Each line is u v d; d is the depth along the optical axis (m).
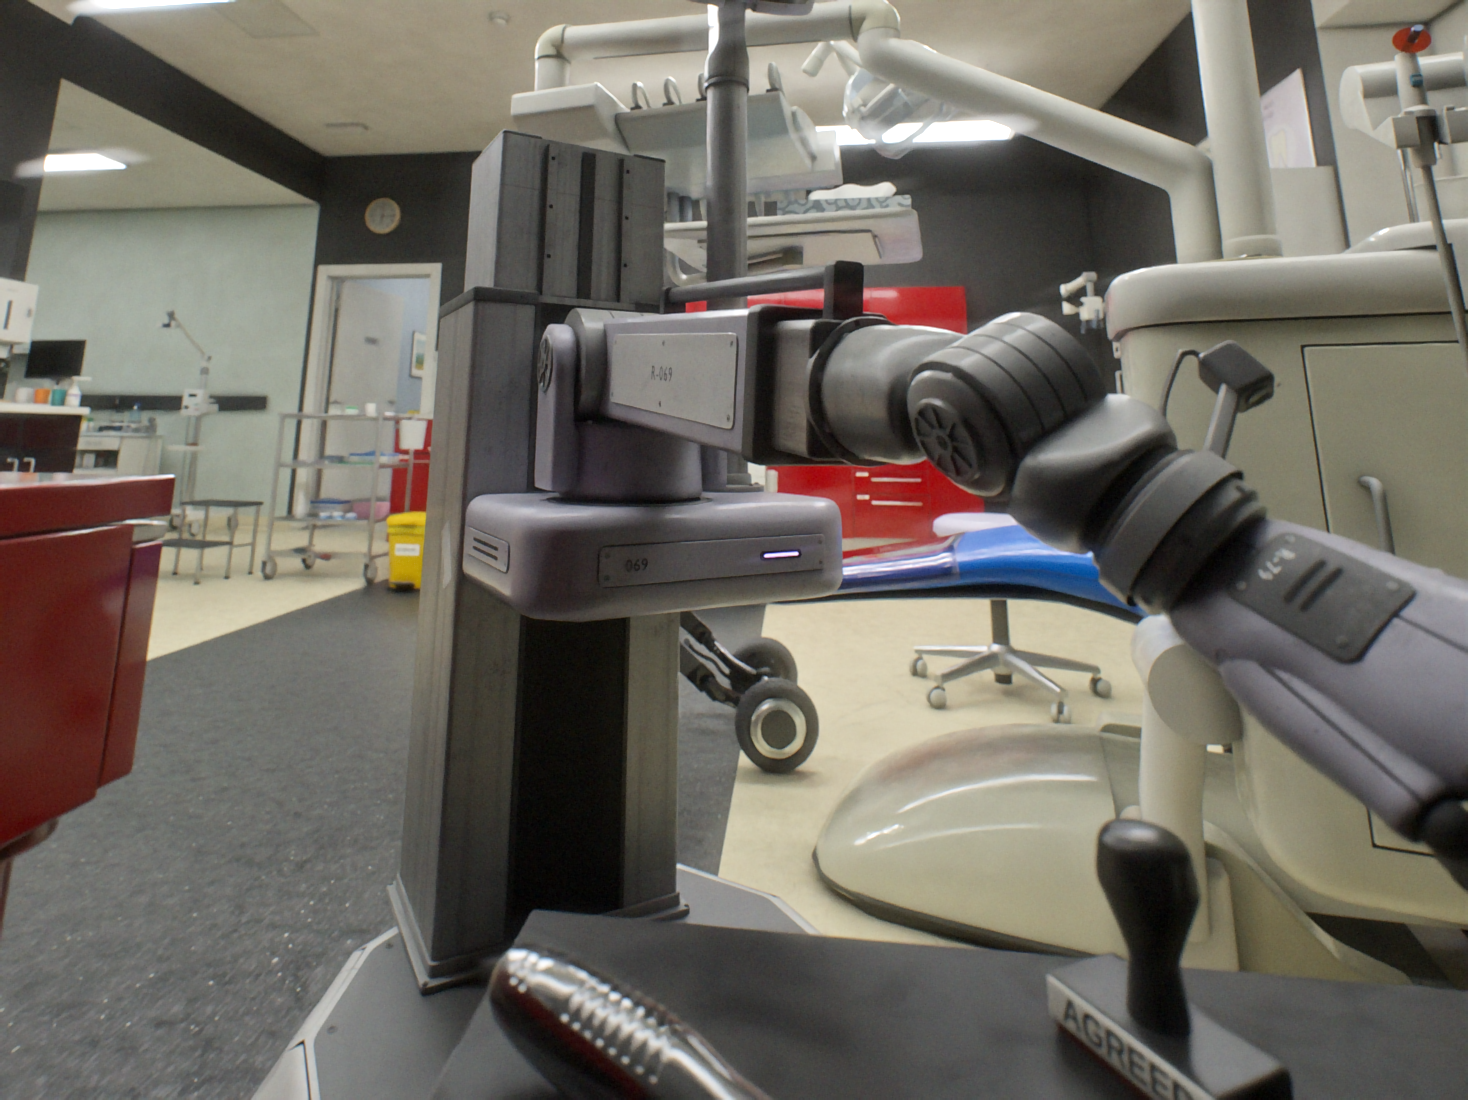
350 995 0.751
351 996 0.750
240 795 1.739
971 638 3.181
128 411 6.876
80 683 0.319
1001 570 1.364
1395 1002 0.283
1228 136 1.033
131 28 4.900
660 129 1.478
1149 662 1.014
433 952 0.773
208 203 7.071
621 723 0.895
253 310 6.920
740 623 3.395
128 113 5.085
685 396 0.579
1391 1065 0.254
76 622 0.317
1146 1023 0.246
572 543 0.674
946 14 4.641
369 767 1.892
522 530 0.693
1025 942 1.214
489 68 5.385
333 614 3.483
